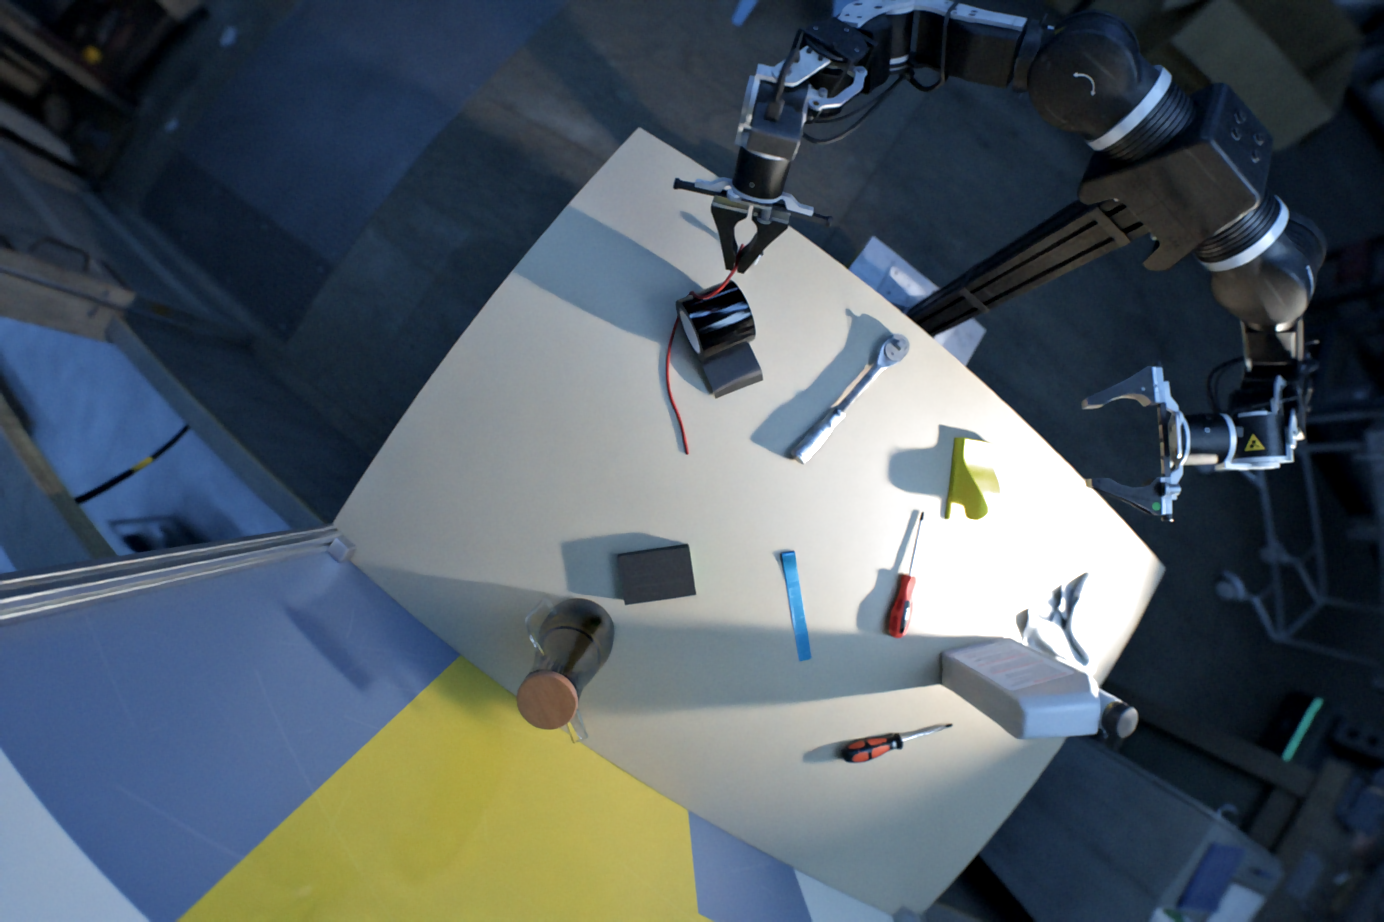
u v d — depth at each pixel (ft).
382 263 4.922
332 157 4.941
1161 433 1.366
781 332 2.295
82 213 3.834
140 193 4.901
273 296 4.875
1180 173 1.040
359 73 4.985
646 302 2.289
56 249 2.753
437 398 2.258
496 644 2.225
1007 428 2.302
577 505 2.253
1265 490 4.108
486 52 5.015
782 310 2.299
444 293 4.923
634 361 2.279
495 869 1.239
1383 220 5.341
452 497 2.244
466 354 2.267
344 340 4.888
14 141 4.378
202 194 4.901
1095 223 1.502
